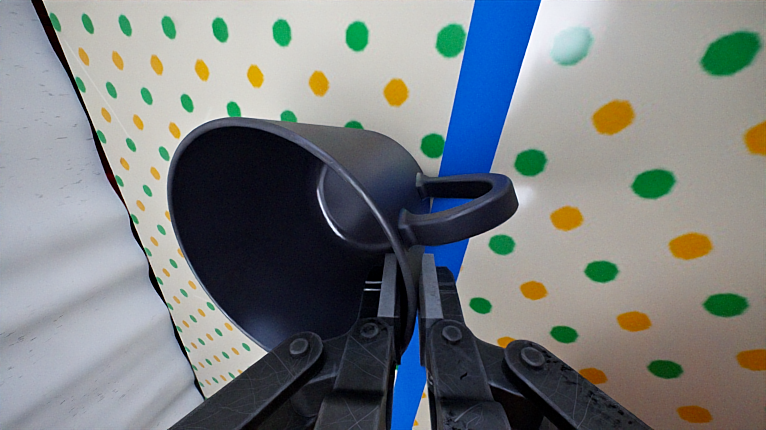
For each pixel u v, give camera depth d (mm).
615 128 119
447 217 74
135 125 257
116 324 363
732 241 119
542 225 148
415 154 160
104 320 353
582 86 118
